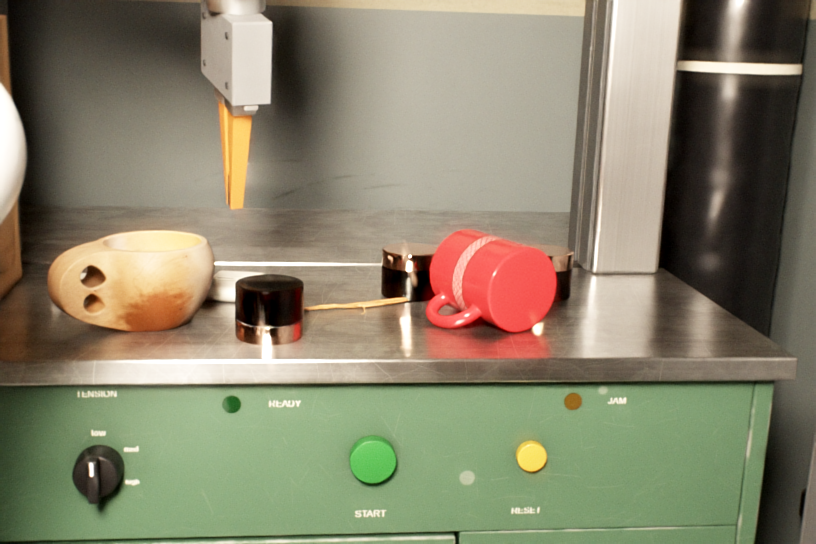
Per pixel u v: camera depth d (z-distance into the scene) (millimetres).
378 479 849
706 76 1244
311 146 1563
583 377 843
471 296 898
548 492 883
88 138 1525
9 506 833
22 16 1473
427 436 858
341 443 851
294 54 1527
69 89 1505
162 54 1507
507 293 886
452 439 861
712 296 1293
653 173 1114
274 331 842
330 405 842
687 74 1264
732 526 911
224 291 966
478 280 887
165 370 804
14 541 848
